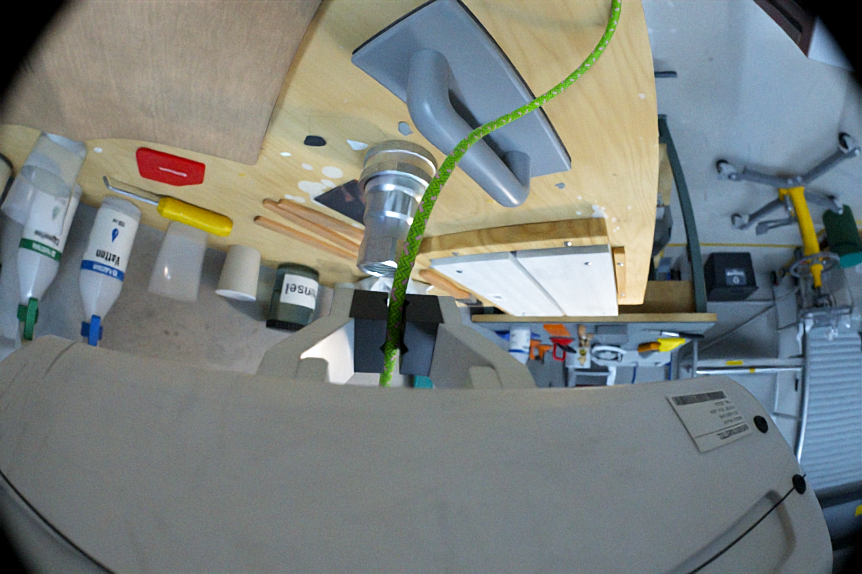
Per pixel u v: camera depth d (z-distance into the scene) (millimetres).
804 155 584
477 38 99
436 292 618
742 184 1038
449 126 115
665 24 485
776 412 1557
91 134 111
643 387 55
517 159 174
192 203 283
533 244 296
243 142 183
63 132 89
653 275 1614
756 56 372
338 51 118
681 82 684
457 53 109
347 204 289
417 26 95
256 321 530
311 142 196
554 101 141
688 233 823
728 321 2107
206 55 96
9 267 124
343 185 255
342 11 92
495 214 288
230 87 126
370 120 176
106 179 181
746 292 1711
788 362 1280
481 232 322
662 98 804
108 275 238
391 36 101
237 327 496
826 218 766
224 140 177
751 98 550
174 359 391
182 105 129
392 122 177
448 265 368
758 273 1926
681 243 1904
